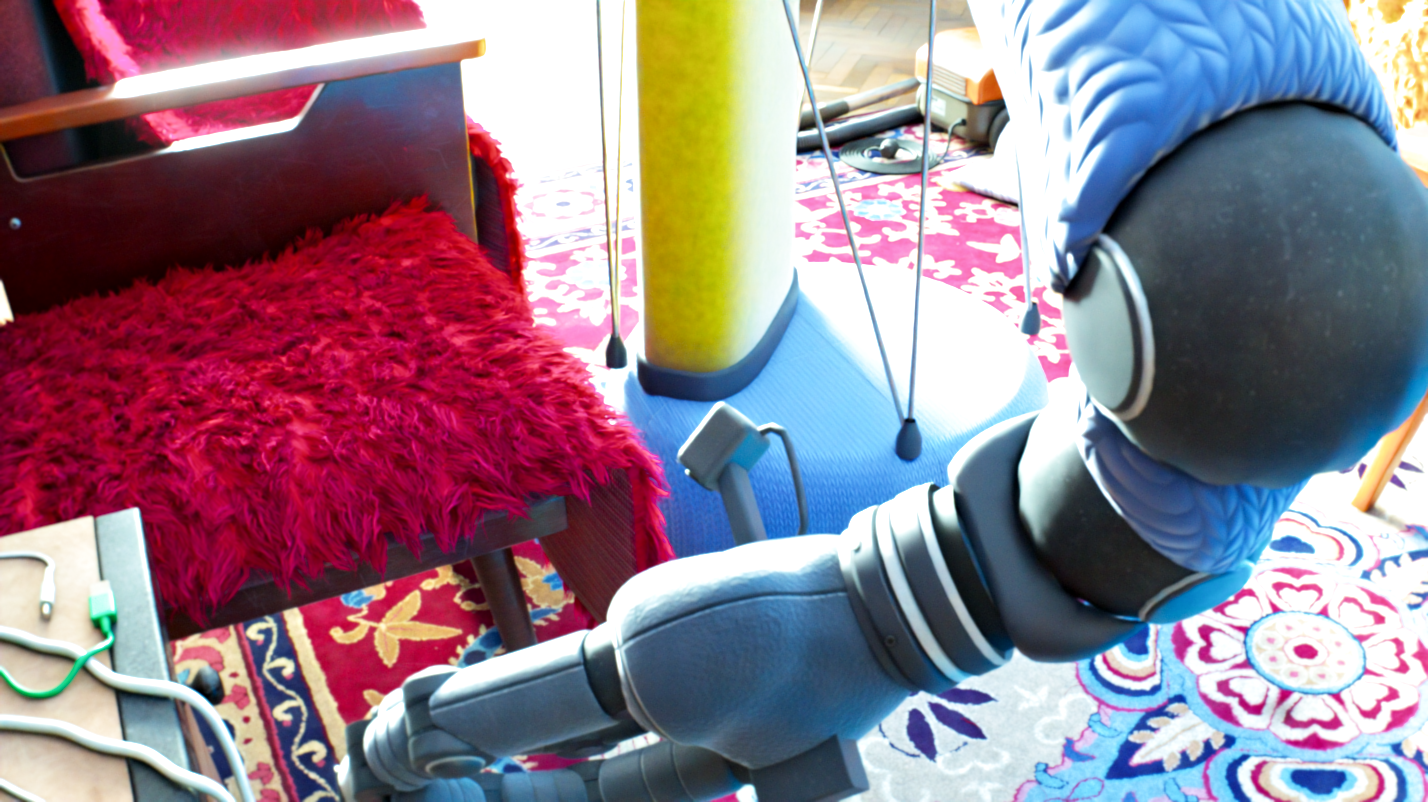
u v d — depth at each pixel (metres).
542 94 2.908
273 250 1.218
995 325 1.525
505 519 0.982
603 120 1.247
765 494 1.240
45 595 0.572
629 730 0.395
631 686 0.317
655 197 1.249
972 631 0.322
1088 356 0.262
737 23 1.194
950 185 2.444
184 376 0.927
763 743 0.328
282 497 0.836
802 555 0.342
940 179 2.472
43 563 0.607
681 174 1.232
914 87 2.960
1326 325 0.225
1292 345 0.226
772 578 0.326
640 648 0.317
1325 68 0.251
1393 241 0.229
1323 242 0.227
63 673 0.531
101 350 0.943
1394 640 1.237
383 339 1.005
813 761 0.331
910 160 2.550
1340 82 0.253
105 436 0.829
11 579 0.589
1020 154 0.295
